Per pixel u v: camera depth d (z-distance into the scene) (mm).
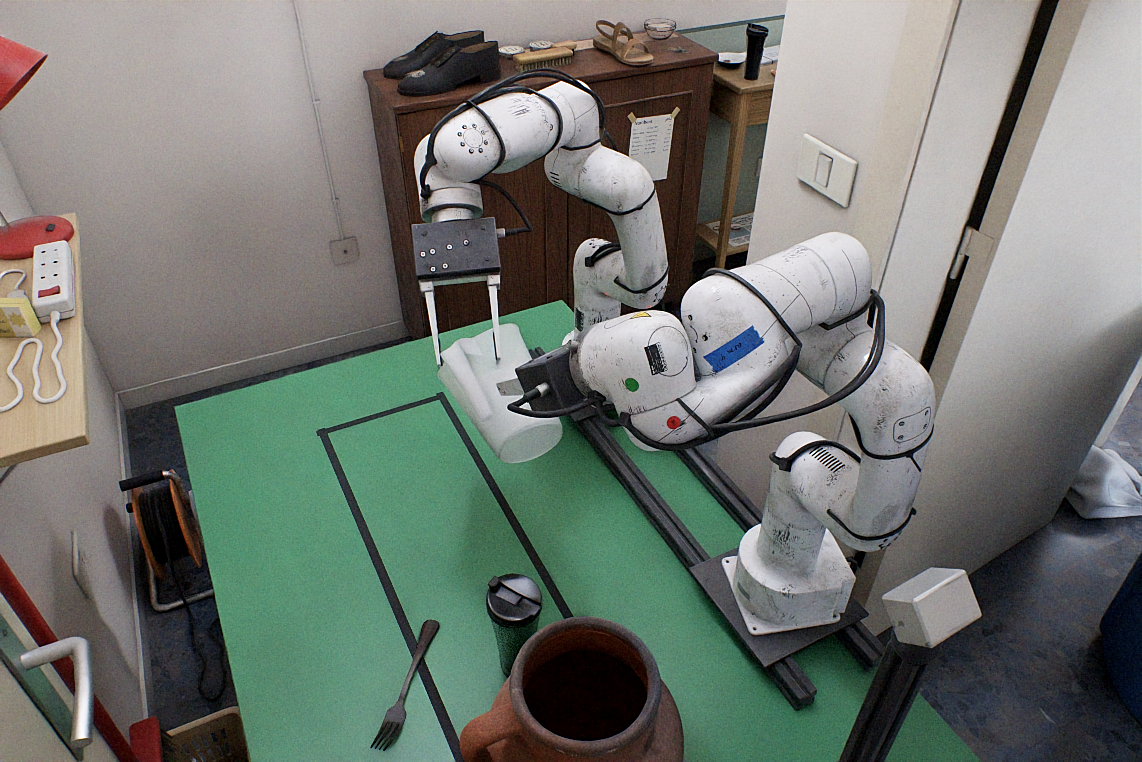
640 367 692
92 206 2218
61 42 1980
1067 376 1706
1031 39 1367
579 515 1315
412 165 2236
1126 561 2152
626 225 1171
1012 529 2092
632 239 1191
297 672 1097
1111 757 1746
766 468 1710
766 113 2709
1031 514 2111
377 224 2617
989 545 2059
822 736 1033
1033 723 1804
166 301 2457
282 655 1117
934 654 471
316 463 1402
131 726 1461
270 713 1052
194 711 1812
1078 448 2020
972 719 1810
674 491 1357
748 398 722
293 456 1414
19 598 1045
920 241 1241
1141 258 1574
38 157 2096
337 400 1530
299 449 1428
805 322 768
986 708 1831
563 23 2510
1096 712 1825
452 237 1008
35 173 2114
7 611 775
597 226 2632
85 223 2234
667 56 2439
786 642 1096
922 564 1859
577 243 2635
